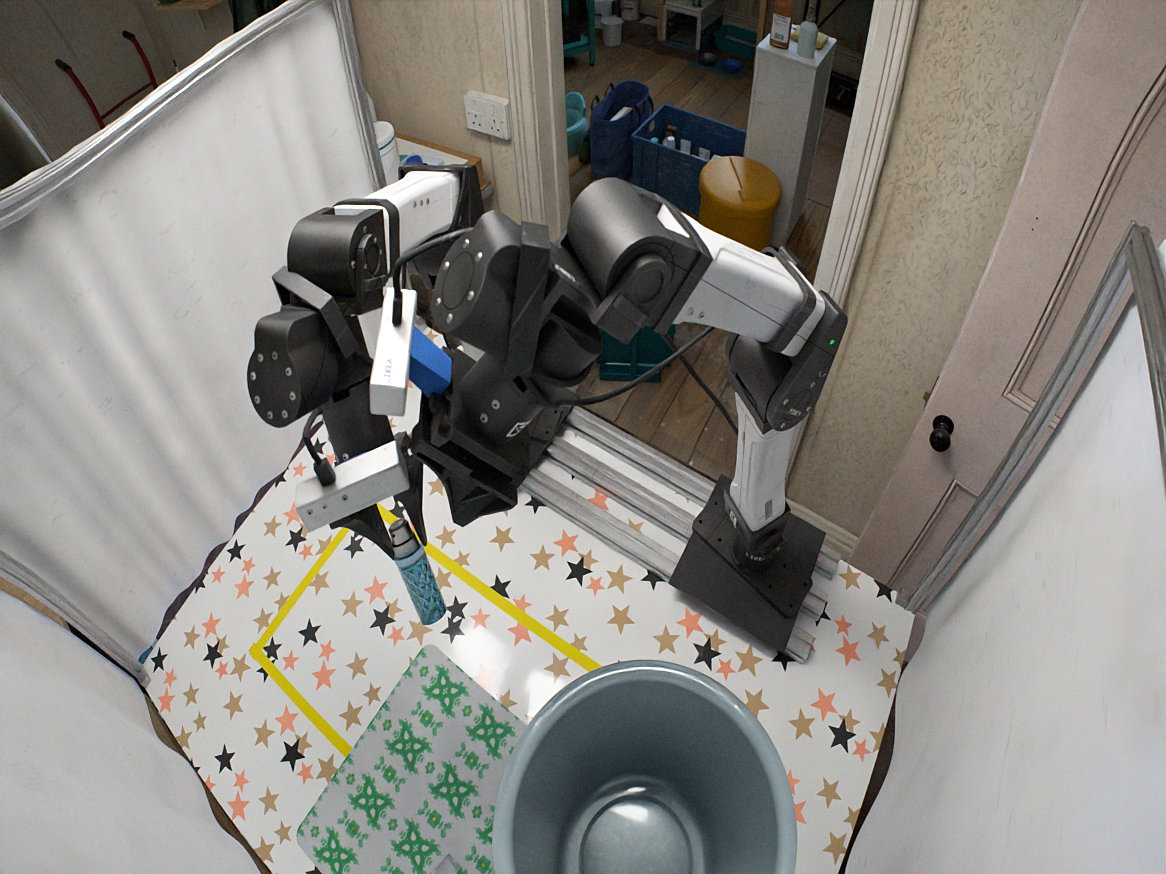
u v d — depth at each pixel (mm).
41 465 592
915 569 1451
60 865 327
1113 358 453
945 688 649
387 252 505
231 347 851
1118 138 625
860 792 740
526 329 367
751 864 542
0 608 518
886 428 1421
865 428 1462
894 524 1392
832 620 881
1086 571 393
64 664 581
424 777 761
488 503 506
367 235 460
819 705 811
